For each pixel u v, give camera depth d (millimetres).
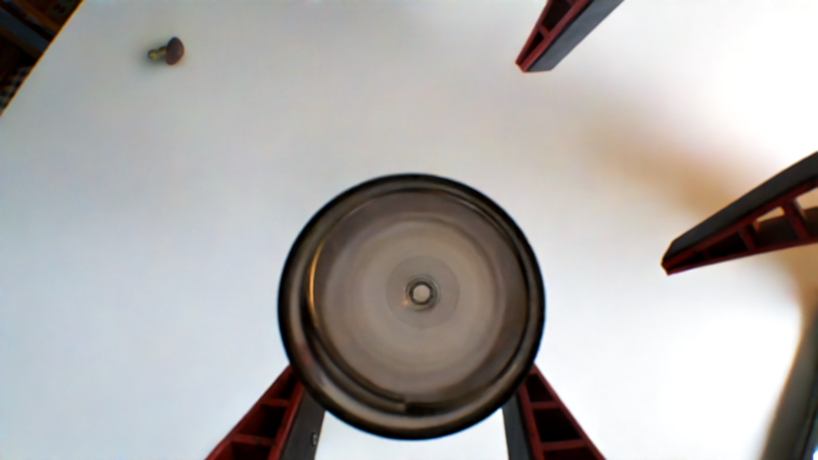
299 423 92
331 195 429
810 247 399
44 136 463
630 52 449
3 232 441
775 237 84
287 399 106
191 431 392
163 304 416
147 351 408
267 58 462
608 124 433
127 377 404
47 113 470
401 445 385
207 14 480
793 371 375
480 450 381
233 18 476
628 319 397
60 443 391
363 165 434
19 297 424
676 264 107
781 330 384
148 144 450
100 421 395
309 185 432
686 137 428
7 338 416
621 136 430
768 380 375
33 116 470
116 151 451
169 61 447
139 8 492
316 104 448
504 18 460
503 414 111
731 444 366
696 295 397
